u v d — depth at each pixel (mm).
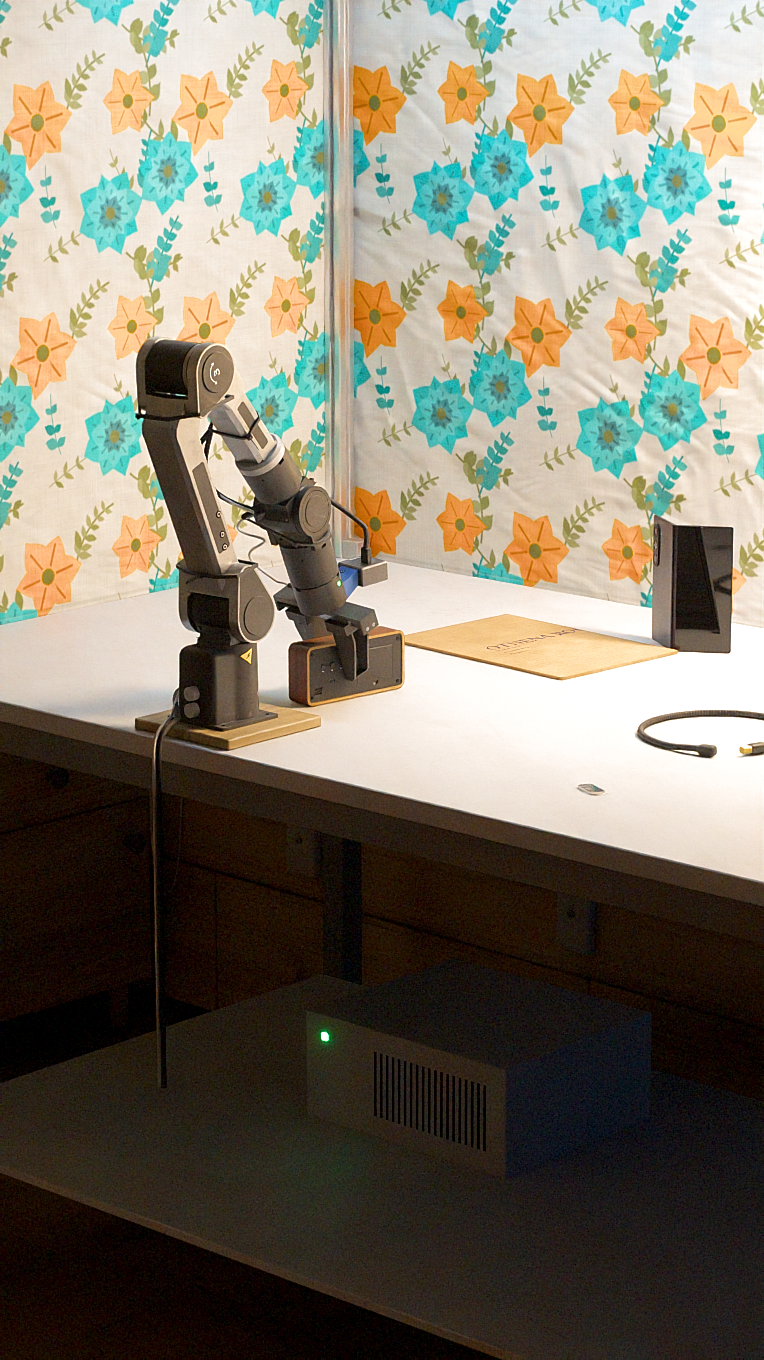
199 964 5384
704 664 4156
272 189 4622
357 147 4681
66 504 4431
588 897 3429
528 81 4459
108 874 5262
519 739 3799
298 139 4645
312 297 4714
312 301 4715
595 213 4422
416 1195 4108
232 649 3797
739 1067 4637
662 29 4299
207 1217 4042
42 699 3984
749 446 4320
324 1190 4124
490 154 4524
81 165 4359
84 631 4339
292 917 5214
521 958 4900
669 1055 4722
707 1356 3663
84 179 4366
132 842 5250
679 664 4156
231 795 3755
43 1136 4300
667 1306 3790
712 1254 3932
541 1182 4148
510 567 4625
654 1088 4468
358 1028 4283
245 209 4590
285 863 5193
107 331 4437
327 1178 4162
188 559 3780
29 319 4334
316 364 4741
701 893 3330
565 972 4837
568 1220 4032
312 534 3865
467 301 4595
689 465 4390
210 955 5362
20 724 3960
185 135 4486
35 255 4324
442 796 3566
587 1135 4268
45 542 4414
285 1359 4205
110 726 3858
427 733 3826
